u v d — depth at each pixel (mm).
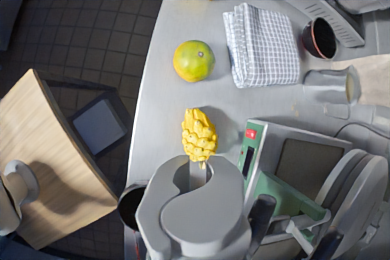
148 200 103
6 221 161
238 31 300
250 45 287
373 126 420
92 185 308
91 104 965
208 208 97
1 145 235
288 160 339
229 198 105
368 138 429
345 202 194
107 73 1085
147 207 97
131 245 387
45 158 272
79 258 1225
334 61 444
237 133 396
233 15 310
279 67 316
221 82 364
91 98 1088
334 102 352
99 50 1037
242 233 91
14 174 229
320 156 369
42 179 276
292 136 331
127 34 1063
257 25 291
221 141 390
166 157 366
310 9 336
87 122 888
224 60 356
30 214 276
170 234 78
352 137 490
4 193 178
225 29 339
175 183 139
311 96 405
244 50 300
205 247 73
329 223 209
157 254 67
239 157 383
